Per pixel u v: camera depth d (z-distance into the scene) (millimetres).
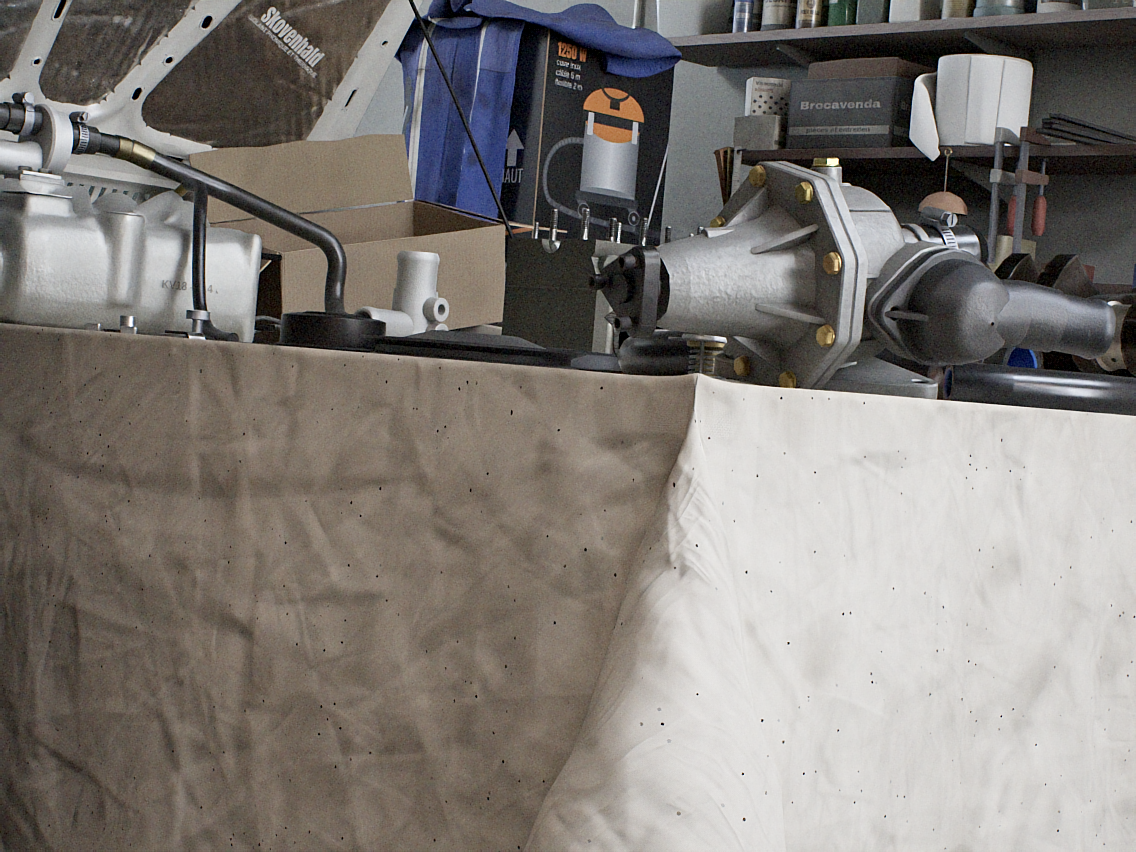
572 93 4598
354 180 3789
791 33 4872
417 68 4719
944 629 1105
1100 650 1213
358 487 1146
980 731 1134
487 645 1056
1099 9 4327
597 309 2182
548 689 1018
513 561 1045
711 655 940
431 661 1093
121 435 1326
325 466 1168
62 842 1351
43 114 1779
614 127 4710
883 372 1236
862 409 1054
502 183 4602
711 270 1127
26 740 1385
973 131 4528
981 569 1130
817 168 1184
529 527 1039
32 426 1407
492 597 1057
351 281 3484
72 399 1371
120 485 1321
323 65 3770
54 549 1371
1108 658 1221
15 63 3412
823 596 1034
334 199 3763
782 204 1164
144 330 1730
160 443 1291
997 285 1123
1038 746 1167
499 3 4653
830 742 1041
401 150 3850
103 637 1324
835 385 1214
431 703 1091
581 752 946
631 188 4770
